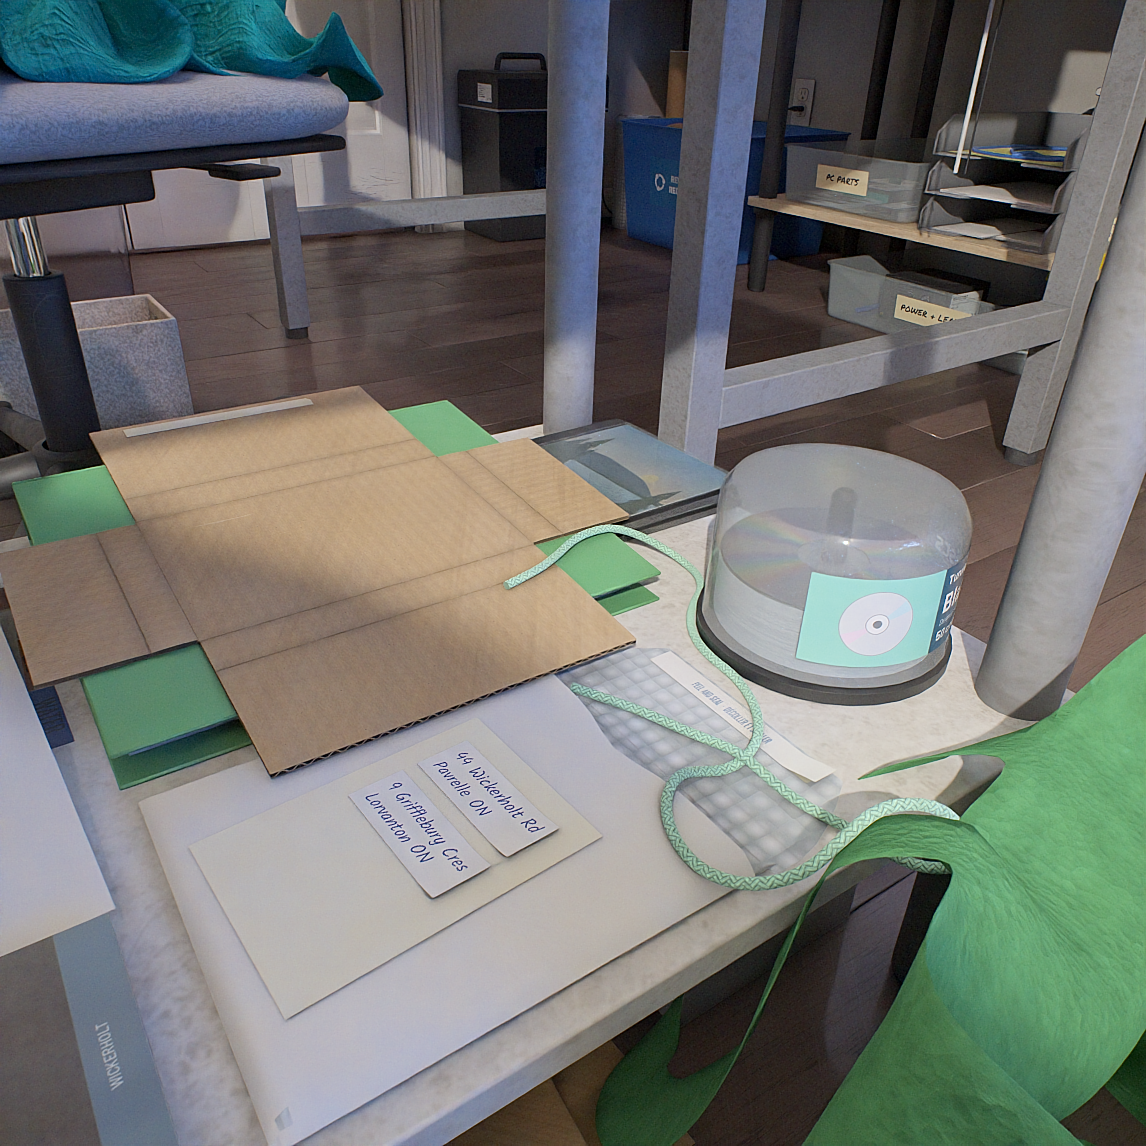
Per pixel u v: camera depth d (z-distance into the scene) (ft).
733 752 1.372
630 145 8.232
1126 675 1.269
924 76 7.082
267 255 7.595
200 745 1.382
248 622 1.524
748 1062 1.746
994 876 0.940
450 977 1.015
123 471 1.902
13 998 0.960
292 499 1.857
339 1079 0.915
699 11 2.365
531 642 1.536
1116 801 1.194
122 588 1.576
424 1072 0.969
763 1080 1.717
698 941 1.118
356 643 1.499
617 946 1.073
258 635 1.497
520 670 1.475
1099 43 6.329
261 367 5.153
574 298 2.264
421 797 1.242
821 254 8.272
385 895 1.104
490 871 1.139
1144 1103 1.679
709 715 1.486
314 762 1.293
